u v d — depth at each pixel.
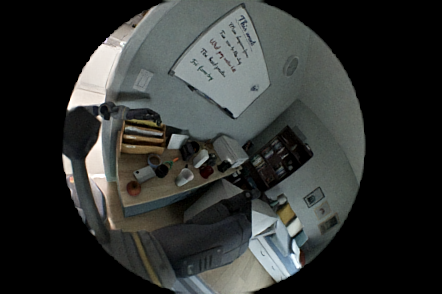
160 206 0.827
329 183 1.245
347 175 0.955
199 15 0.218
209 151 1.127
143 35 0.193
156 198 0.410
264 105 1.259
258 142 2.351
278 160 2.022
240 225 0.079
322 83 0.814
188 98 0.622
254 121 1.527
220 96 0.738
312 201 1.423
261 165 2.010
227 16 0.245
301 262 0.734
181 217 1.080
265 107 1.325
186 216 1.050
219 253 0.057
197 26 0.267
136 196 0.343
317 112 1.428
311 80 0.996
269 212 1.092
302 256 0.874
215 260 0.054
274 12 0.223
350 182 0.865
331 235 0.796
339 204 0.948
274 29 0.353
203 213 0.087
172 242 0.050
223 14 0.237
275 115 1.876
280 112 1.908
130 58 0.240
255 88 0.850
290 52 0.587
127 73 0.291
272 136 2.161
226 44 0.397
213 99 0.729
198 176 0.739
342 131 0.919
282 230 1.326
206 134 1.108
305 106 1.689
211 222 0.078
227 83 0.659
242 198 0.115
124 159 0.404
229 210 0.098
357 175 0.715
